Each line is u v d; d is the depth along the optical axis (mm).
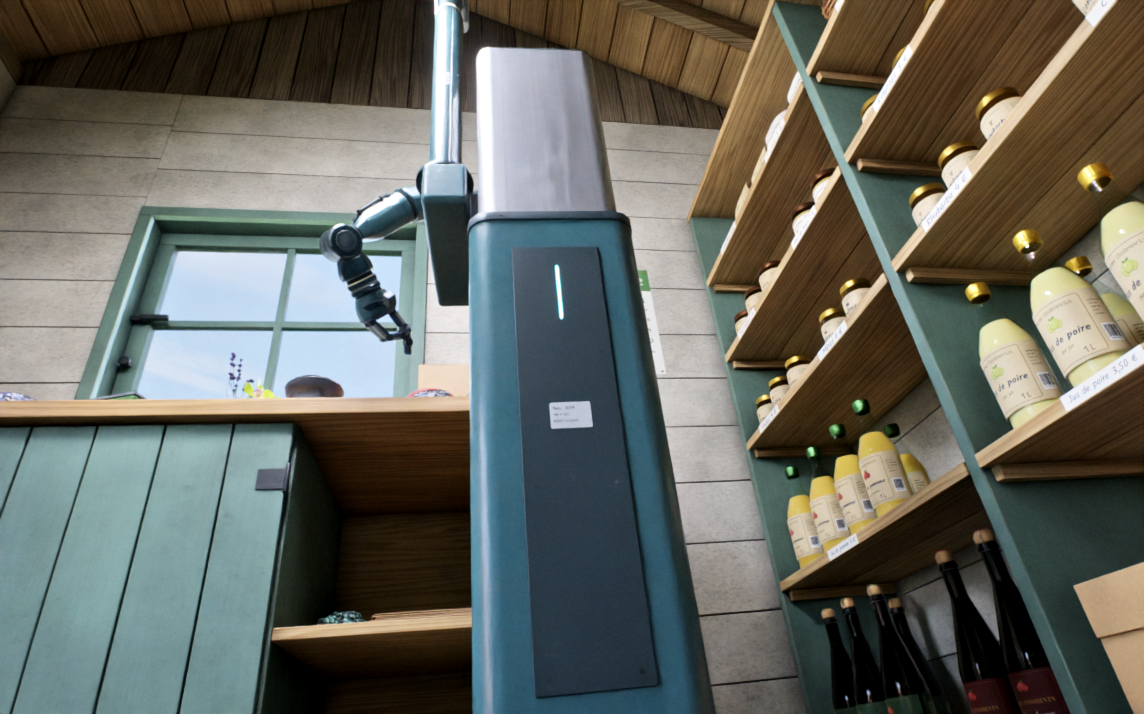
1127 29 842
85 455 1127
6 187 2045
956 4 1111
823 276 1729
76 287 1898
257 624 1032
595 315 808
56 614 993
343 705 1444
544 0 2784
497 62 1083
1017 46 1194
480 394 744
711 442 1965
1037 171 1049
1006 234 1181
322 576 1425
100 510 1083
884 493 1332
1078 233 1198
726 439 1979
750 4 2498
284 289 2090
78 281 1909
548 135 1000
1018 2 1119
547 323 795
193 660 992
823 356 1491
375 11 2834
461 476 1525
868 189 1361
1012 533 982
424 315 2026
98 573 1033
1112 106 950
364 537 1644
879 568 1579
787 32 1656
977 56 1203
